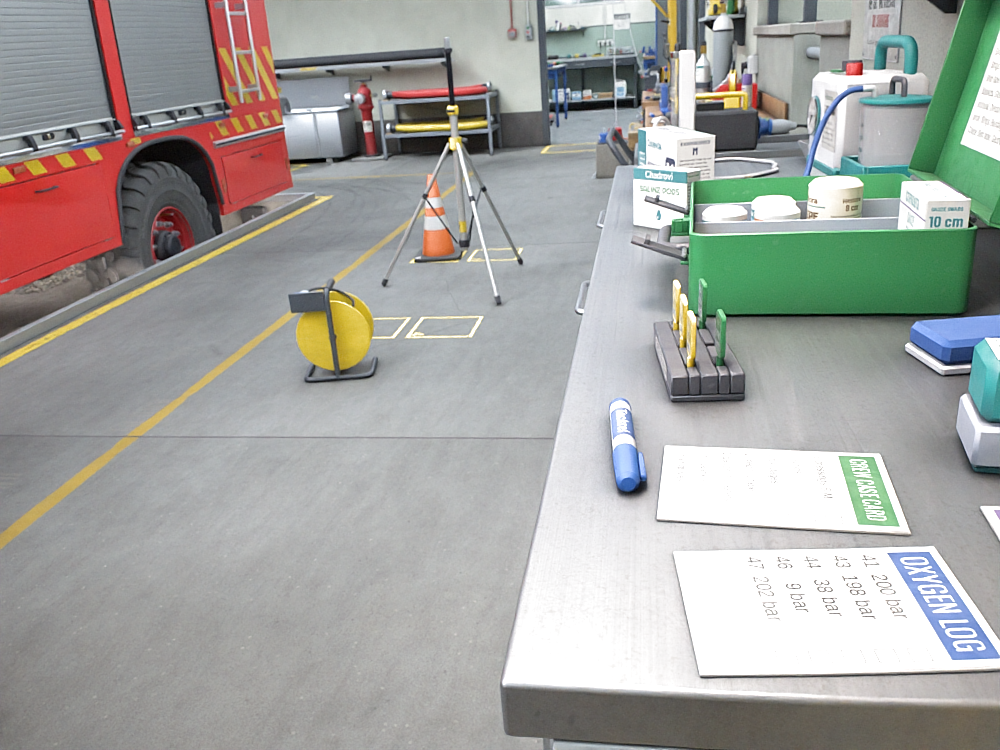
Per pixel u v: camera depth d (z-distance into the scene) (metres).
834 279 0.874
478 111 10.659
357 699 1.696
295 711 1.677
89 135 4.918
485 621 1.896
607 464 0.614
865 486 0.557
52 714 1.708
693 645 0.426
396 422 2.956
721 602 0.454
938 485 0.556
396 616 1.936
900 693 0.386
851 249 0.860
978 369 0.570
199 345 3.938
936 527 0.510
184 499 2.537
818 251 0.867
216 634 1.922
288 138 10.457
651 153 1.606
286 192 8.385
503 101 10.567
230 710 1.692
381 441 2.818
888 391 0.701
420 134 10.186
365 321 3.335
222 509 2.463
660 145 1.549
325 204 7.538
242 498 2.516
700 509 0.543
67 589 2.130
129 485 2.648
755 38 4.690
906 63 1.414
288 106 10.544
